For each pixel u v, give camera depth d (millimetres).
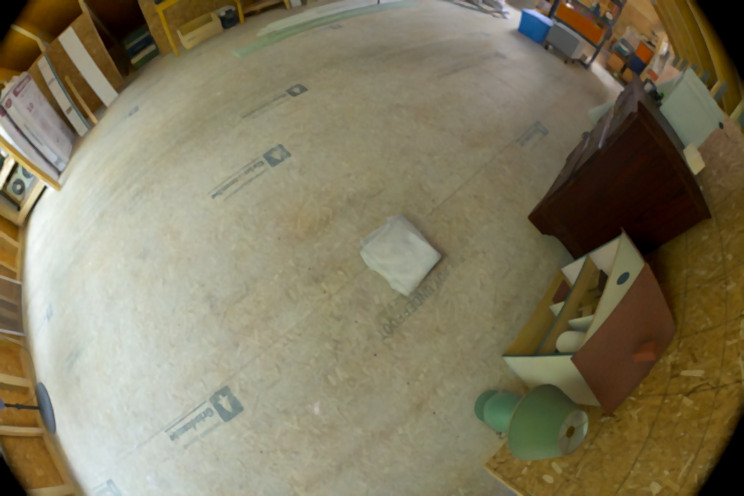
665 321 344
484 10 2473
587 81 2004
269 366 840
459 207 1108
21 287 738
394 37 1746
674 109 327
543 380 689
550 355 592
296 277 967
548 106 1534
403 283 956
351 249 1017
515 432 470
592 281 773
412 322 921
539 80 1707
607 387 415
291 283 958
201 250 990
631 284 433
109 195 1092
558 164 1277
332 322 912
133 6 1358
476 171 1194
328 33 1748
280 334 886
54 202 1077
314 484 674
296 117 1289
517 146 1295
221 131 1253
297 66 1507
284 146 1205
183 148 1211
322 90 1388
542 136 1364
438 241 1043
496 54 1802
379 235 1007
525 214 1117
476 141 1277
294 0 2044
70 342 735
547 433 390
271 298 933
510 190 1164
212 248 995
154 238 1000
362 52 1601
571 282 980
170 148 1215
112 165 1186
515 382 832
